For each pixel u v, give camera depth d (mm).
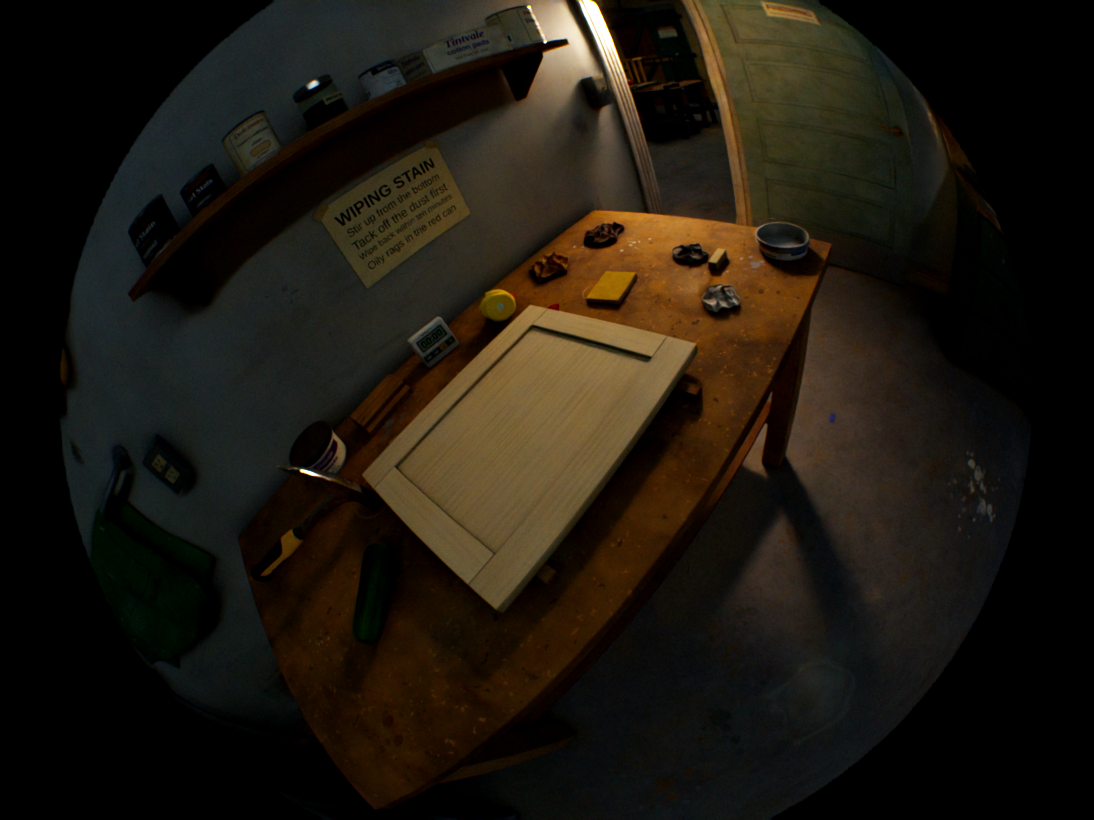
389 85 511
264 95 423
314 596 515
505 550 442
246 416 650
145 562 431
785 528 1096
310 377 732
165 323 468
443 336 811
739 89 1395
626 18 5002
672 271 764
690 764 689
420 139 698
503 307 806
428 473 573
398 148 675
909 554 817
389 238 746
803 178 1555
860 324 1486
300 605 509
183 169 377
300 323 680
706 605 1038
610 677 980
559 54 807
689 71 5397
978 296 774
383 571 469
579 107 933
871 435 1153
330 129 450
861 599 822
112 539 352
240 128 361
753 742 667
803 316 572
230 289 552
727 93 1492
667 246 836
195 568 586
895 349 1320
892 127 901
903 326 1368
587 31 814
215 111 361
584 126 973
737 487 1261
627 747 797
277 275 613
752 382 523
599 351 626
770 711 721
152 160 297
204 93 307
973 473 804
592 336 647
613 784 709
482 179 841
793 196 1685
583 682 993
